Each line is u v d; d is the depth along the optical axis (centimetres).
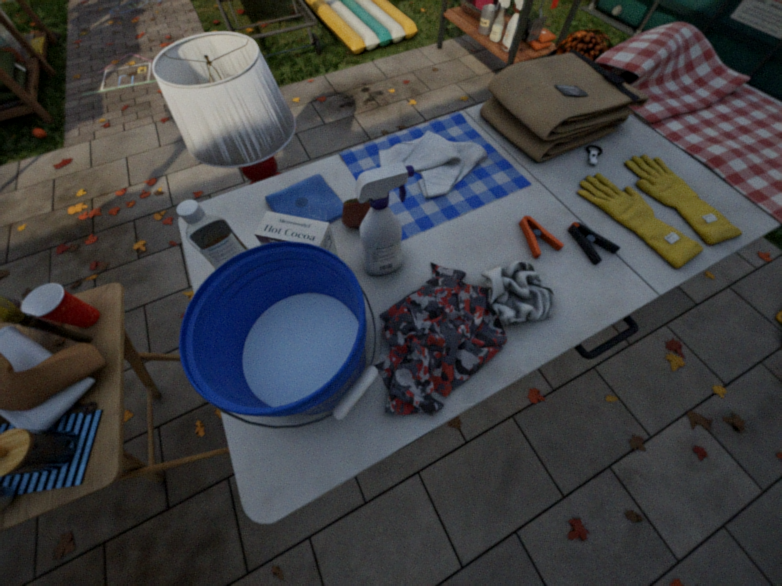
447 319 56.9
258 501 48.5
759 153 83.4
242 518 107.0
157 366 133.2
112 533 105.5
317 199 78.4
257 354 51.0
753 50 209.5
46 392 57.5
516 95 81.7
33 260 161.6
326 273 48.2
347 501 108.7
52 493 55.7
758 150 84.0
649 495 107.8
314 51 260.4
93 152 202.5
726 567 98.4
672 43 93.2
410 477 112.7
